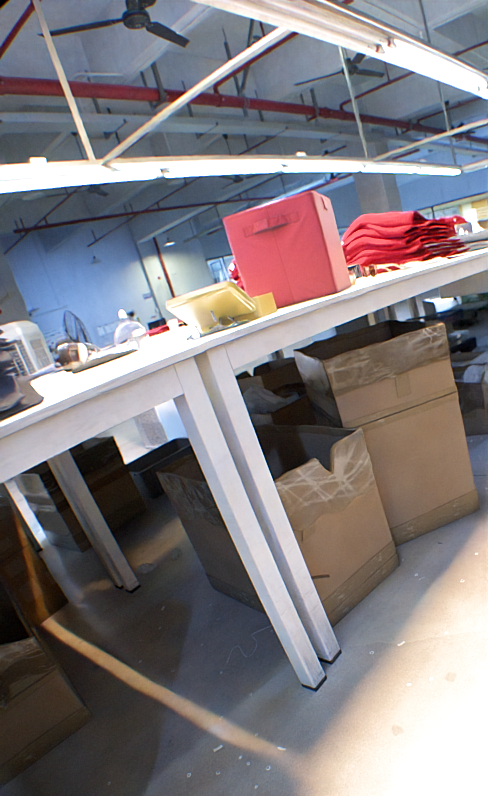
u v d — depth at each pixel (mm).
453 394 1713
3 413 697
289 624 1175
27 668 1166
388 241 2047
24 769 1167
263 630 1546
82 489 1750
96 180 2659
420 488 1780
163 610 1774
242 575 1572
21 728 1165
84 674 1512
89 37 5002
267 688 1309
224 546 1543
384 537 1630
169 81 6177
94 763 1159
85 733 1264
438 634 1362
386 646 1365
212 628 1611
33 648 1175
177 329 1924
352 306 1353
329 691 1256
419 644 1343
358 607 1551
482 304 6422
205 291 1051
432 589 1549
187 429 964
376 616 1492
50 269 13187
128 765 1139
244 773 1068
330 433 1586
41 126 4669
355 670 1306
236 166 3505
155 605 1817
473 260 1990
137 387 828
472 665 1231
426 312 7439
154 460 3214
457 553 1695
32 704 1184
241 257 1313
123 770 1126
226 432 1062
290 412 2060
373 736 1100
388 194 10667
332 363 1509
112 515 2584
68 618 1864
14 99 4747
